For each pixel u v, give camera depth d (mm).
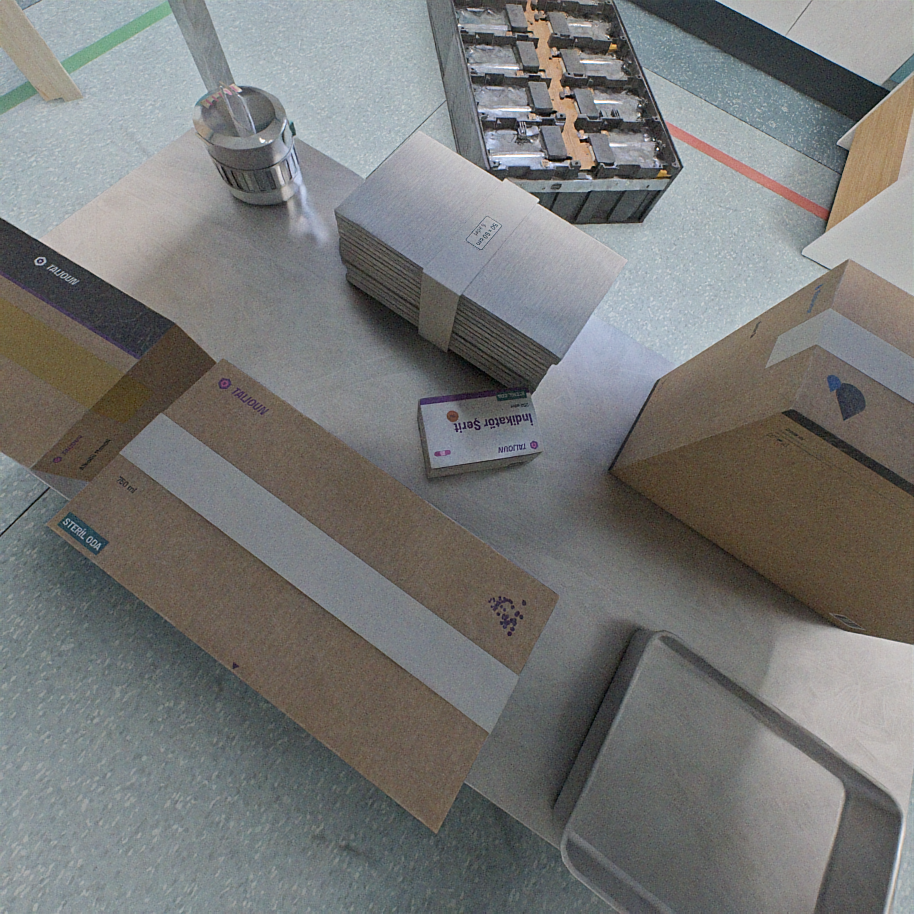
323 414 520
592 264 470
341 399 529
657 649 478
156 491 300
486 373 566
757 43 1218
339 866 551
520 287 448
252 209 605
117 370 364
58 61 851
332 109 989
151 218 579
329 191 633
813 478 327
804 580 469
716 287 960
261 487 310
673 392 505
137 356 371
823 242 979
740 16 1193
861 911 395
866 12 1037
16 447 335
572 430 555
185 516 298
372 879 551
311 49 1046
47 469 347
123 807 543
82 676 582
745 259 1000
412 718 275
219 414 324
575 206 928
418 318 547
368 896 545
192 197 599
